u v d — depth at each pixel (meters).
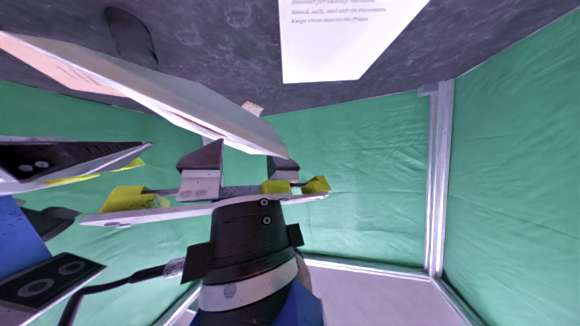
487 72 0.321
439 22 0.211
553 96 0.235
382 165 0.532
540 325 0.276
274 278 0.064
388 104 0.486
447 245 0.485
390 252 0.593
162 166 0.506
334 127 0.549
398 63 0.305
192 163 0.089
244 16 0.180
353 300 1.069
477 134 0.355
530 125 0.263
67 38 0.190
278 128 0.604
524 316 0.299
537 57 0.247
